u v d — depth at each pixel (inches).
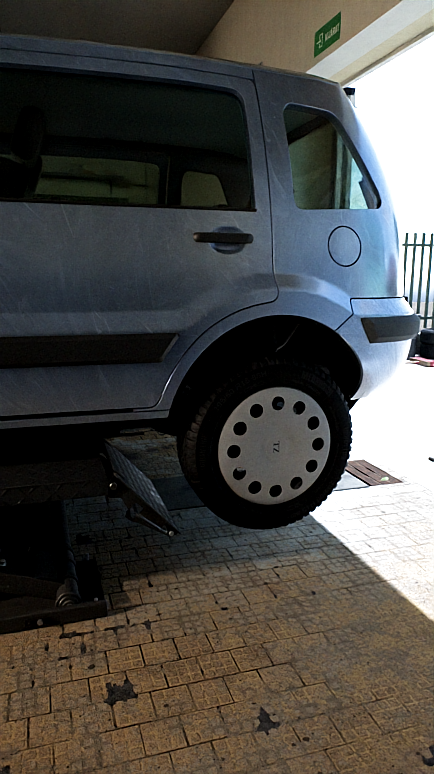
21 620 65.78
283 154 71.55
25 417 64.79
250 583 76.72
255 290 68.79
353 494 108.24
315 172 170.58
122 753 49.36
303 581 77.37
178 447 76.21
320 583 76.85
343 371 84.65
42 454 72.81
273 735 51.40
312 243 72.03
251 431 73.13
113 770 47.66
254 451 73.90
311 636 65.53
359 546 87.43
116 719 53.17
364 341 74.90
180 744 50.34
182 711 54.20
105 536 90.30
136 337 64.78
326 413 76.59
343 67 146.75
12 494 61.81
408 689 57.24
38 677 58.62
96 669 59.87
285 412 74.09
